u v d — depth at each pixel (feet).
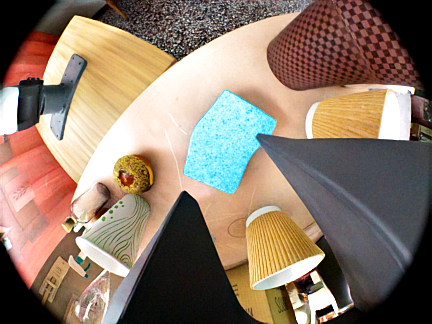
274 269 0.295
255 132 0.399
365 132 0.169
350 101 0.221
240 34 0.340
